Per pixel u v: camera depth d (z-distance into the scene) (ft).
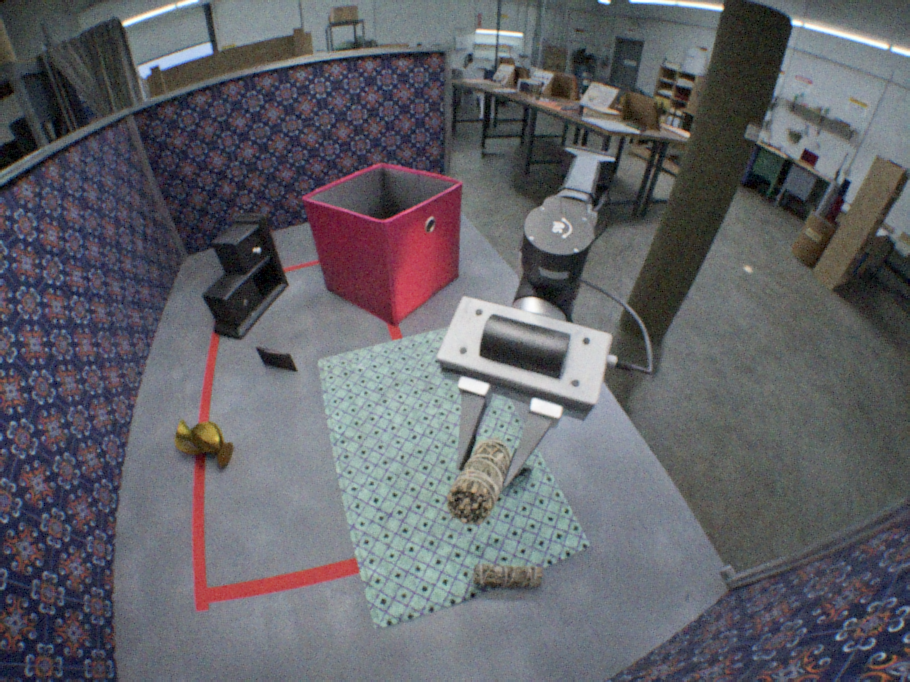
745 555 3.701
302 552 1.654
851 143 9.372
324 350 2.612
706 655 0.901
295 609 1.452
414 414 2.241
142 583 1.390
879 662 0.277
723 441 4.966
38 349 1.248
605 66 22.710
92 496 1.454
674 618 1.396
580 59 22.785
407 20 18.557
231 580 1.505
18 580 0.727
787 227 12.075
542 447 2.109
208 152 2.927
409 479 1.951
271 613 1.422
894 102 6.464
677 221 4.731
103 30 2.874
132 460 1.898
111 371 1.969
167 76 5.907
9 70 2.027
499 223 9.435
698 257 4.915
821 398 5.506
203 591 1.438
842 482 4.191
